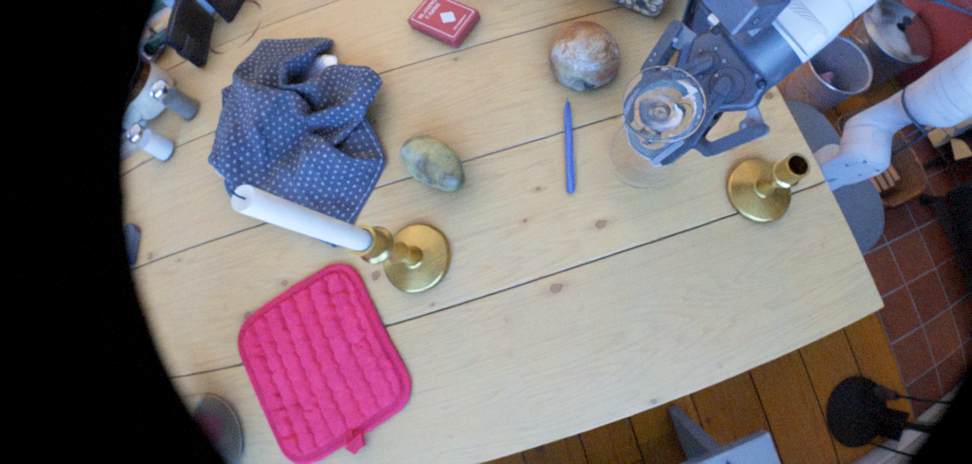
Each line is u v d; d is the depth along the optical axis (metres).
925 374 1.066
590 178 0.513
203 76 0.584
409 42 0.589
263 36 0.605
